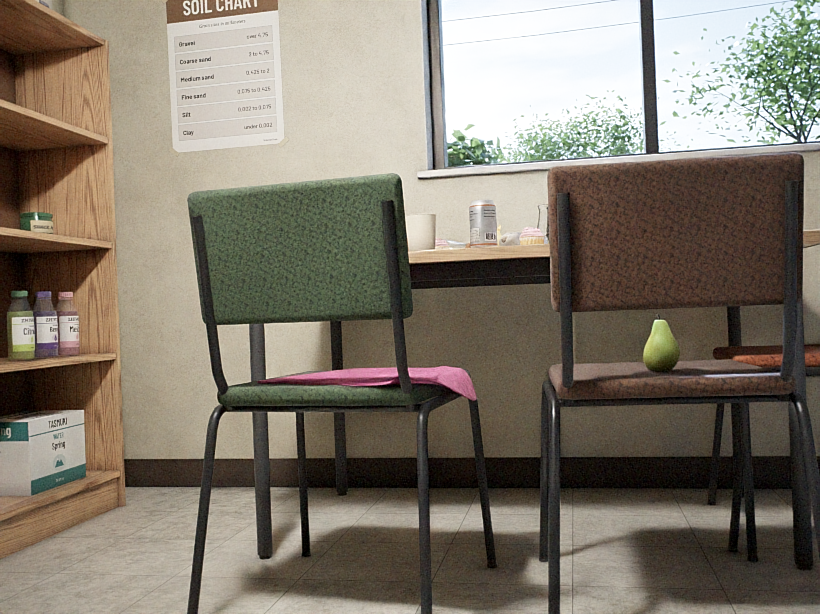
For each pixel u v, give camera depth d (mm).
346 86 2859
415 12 2812
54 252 2739
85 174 2717
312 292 1526
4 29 2523
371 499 2665
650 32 2792
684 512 2350
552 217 1457
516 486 2750
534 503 2526
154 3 2993
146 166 3001
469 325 2781
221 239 1565
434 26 2927
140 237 3006
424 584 1446
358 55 2850
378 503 2605
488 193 2768
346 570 1938
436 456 2804
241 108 2931
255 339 2049
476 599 1711
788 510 2328
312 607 1701
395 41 2826
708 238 1429
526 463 2743
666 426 2662
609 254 1453
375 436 2844
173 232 2982
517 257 1896
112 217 2701
